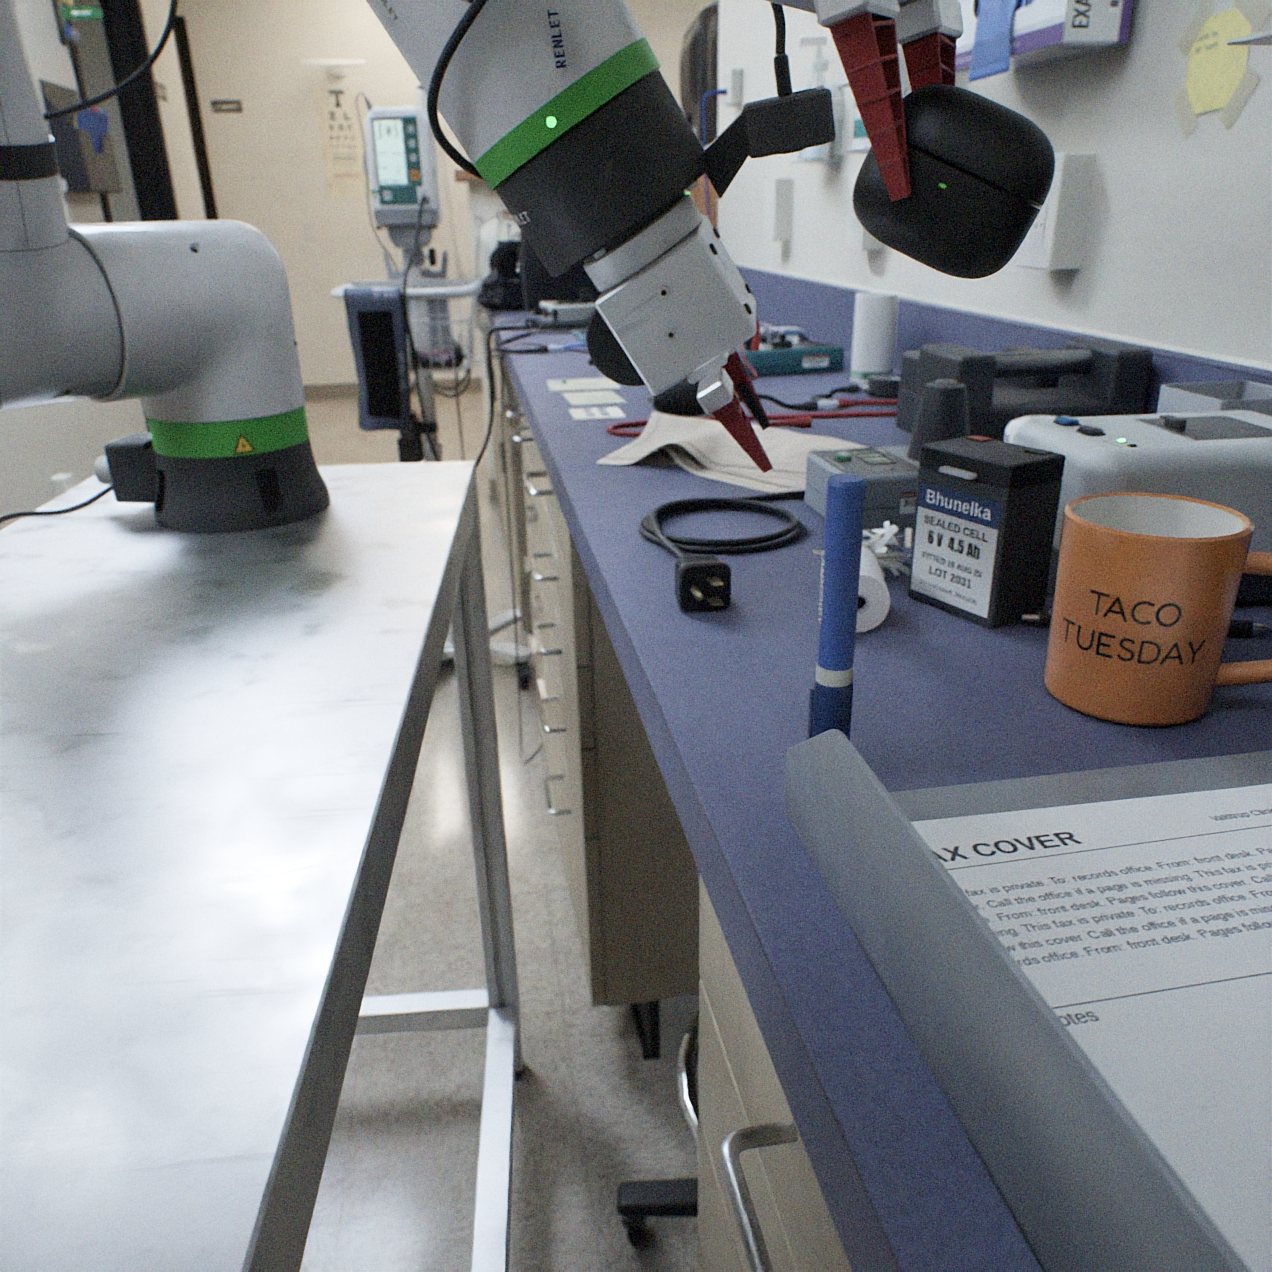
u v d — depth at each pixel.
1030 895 0.369
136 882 0.433
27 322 0.729
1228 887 0.371
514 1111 1.275
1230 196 0.886
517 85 0.466
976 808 0.427
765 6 2.067
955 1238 0.254
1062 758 0.470
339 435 5.629
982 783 0.445
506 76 0.464
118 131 4.554
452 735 2.406
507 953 1.361
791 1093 0.335
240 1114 0.321
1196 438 0.622
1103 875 0.379
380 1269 1.198
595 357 0.556
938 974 0.291
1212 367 0.889
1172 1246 0.195
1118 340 1.044
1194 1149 0.269
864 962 0.347
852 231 1.622
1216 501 0.602
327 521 0.930
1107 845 0.396
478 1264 1.055
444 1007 1.395
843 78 1.391
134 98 4.097
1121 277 1.039
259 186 6.150
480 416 6.063
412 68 0.493
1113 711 0.494
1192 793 0.431
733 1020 0.509
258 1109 0.322
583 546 0.831
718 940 0.529
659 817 1.326
